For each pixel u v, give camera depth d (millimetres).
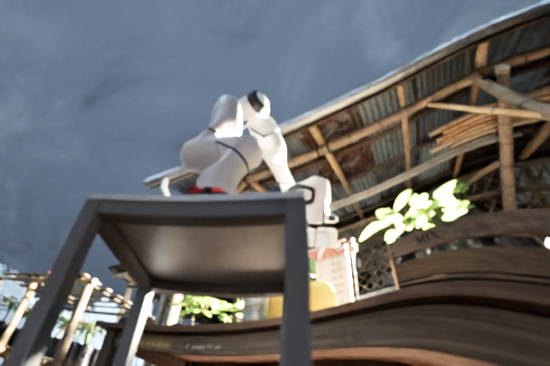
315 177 1114
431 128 2894
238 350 804
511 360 497
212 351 849
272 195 516
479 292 536
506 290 523
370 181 3768
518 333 511
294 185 1109
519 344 503
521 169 3205
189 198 556
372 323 636
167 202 564
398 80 2175
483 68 1968
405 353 826
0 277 2542
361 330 640
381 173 3583
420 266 650
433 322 567
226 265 664
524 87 2373
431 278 613
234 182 799
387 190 4050
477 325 535
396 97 2517
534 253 558
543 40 1956
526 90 2414
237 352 799
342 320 695
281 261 622
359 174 3497
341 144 2671
